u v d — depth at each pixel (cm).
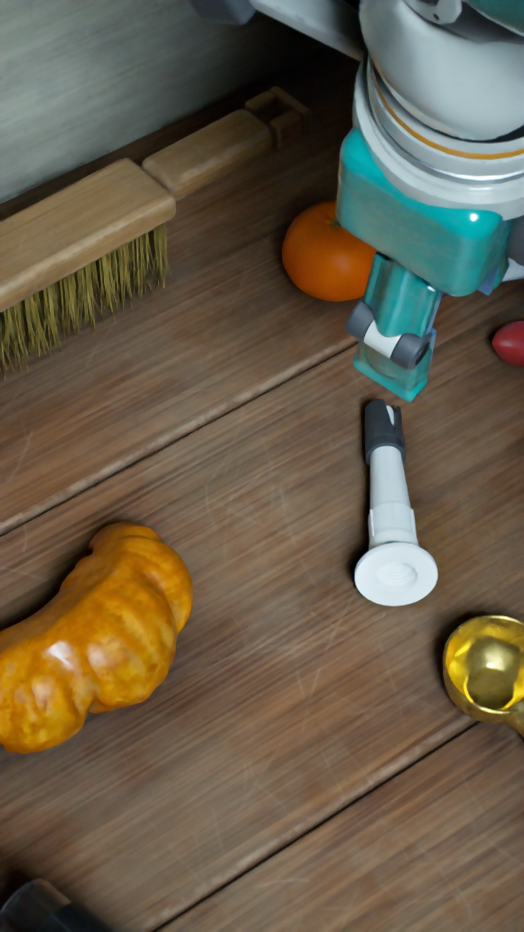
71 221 101.9
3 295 99.1
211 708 90.1
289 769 87.9
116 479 98.9
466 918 83.1
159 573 88.8
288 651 92.0
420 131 59.8
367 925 83.0
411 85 56.5
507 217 62.1
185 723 89.6
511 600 93.7
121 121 113.9
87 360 104.2
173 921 83.3
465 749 88.4
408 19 54.2
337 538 96.3
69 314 104.0
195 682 91.0
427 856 85.0
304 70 119.5
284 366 103.7
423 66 55.4
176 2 111.1
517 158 59.6
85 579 88.6
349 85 118.5
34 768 88.2
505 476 98.6
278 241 109.9
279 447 100.1
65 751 88.7
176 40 112.8
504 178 60.6
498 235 62.9
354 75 119.1
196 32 113.3
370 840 85.6
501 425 100.8
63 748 88.8
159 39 112.0
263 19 115.9
